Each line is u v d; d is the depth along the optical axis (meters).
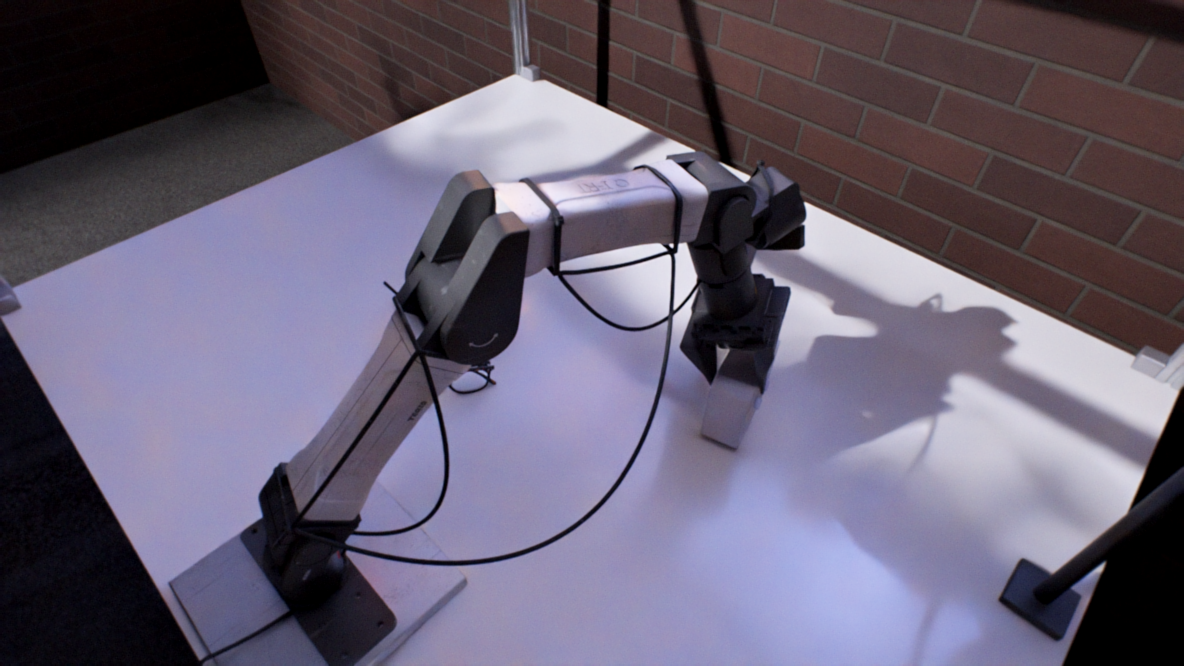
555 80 1.754
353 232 1.108
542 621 0.666
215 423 0.833
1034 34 0.948
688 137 1.523
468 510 0.751
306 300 0.992
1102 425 0.840
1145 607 1.305
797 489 0.773
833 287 1.019
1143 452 0.812
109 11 2.727
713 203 0.566
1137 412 0.854
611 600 0.681
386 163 1.257
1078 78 0.938
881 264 1.058
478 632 0.658
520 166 1.253
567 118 1.383
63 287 1.009
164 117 3.077
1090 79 0.929
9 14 2.514
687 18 1.356
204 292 1.003
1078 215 1.029
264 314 0.970
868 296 1.006
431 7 1.988
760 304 0.704
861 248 1.087
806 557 0.715
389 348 0.529
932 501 0.763
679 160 0.589
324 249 1.076
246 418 0.839
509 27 1.776
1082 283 1.076
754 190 0.585
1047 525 0.743
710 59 1.368
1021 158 1.045
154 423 0.833
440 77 2.157
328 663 0.611
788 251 1.080
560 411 0.850
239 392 0.868
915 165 1.174
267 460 0.796
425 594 0.667
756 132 1.380
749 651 0.647
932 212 1.196
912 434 0.828
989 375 0.897
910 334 0.950
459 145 1.305
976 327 0.961
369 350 0.922
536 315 0.972
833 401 0.864
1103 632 1.409
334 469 0.514
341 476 0.555
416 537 0.709
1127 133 0.931
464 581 0.681
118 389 0.871
